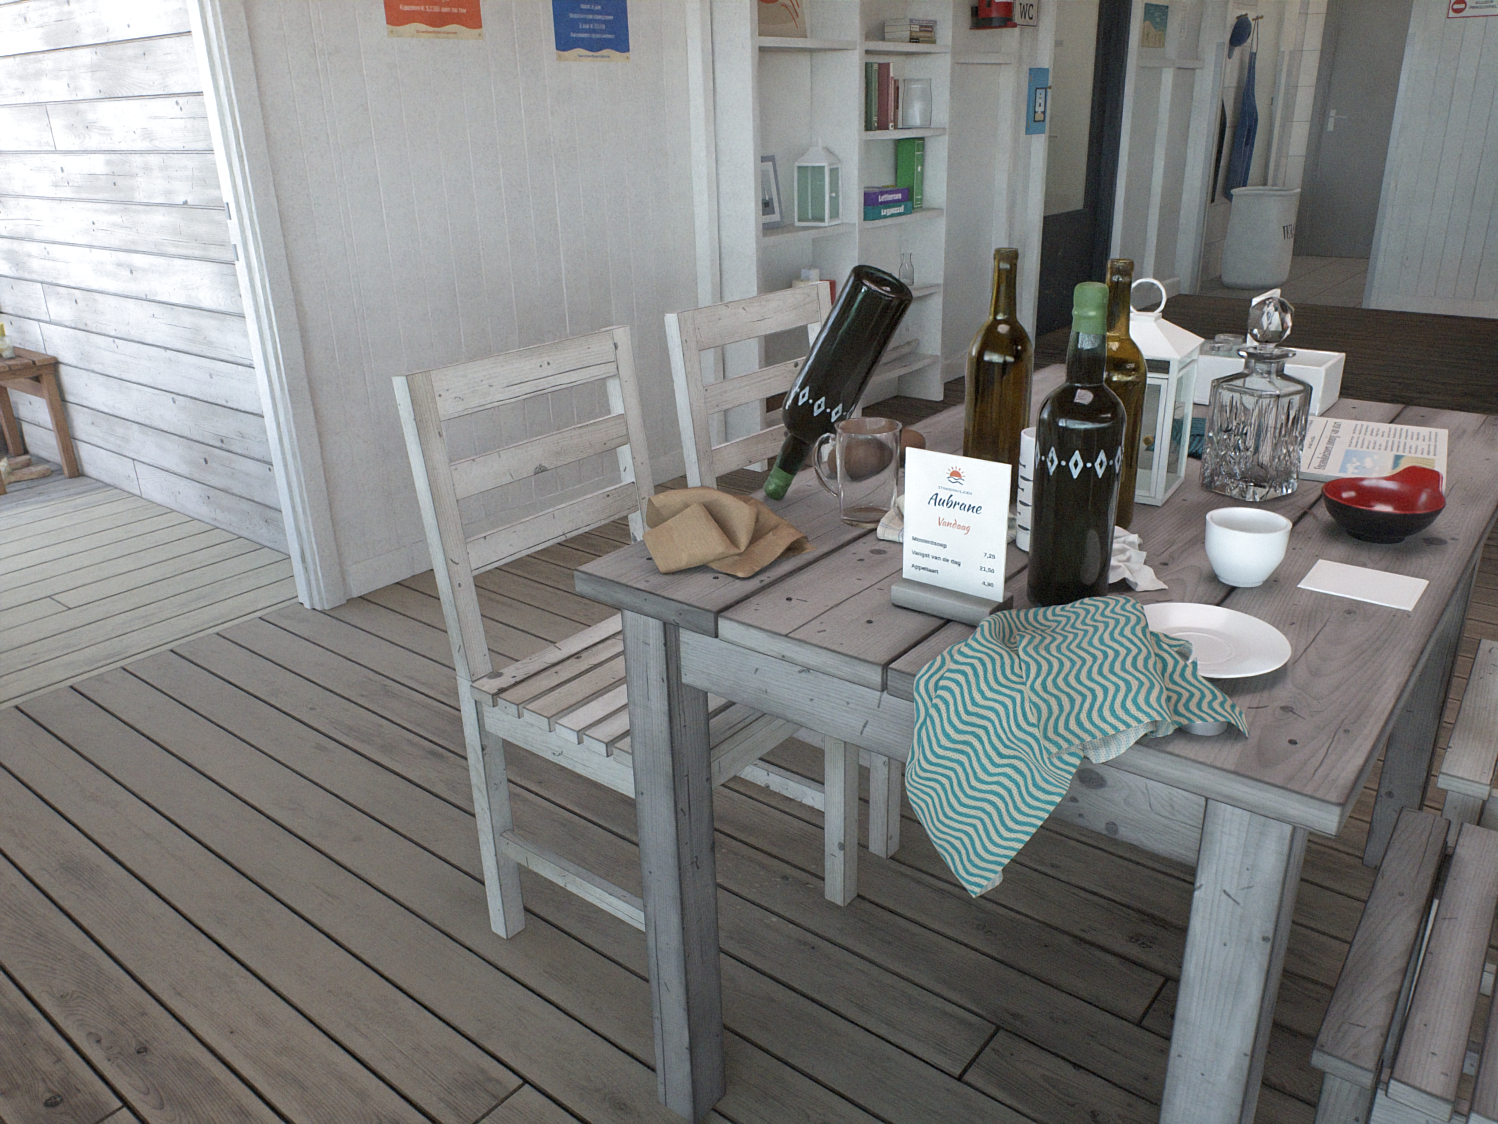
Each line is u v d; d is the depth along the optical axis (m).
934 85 4.497
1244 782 0.807
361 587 3.086
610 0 3.320
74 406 4.086
